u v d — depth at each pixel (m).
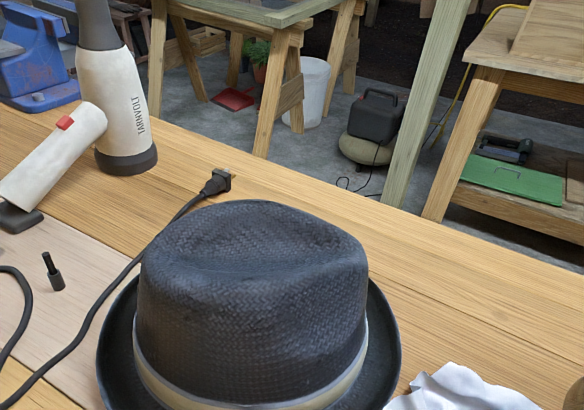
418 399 0.339
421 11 1.477
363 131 2.156
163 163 0.621
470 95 1.534
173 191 0.569
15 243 0.474
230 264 0.332
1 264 0.449
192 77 2.711
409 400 0.337
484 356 0.400
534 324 0.434
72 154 0.513
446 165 1.716
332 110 2.887
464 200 1.800
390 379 0.360
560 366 0.399
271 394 0.311
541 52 1.361
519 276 0.486
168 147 0.659
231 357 0.293
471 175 1.783
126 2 3.098
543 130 2.812
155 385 0.333
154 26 2.309
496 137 2.035
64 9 0.750
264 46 2.983
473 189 1.754
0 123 0.675
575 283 0.484
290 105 2.229
